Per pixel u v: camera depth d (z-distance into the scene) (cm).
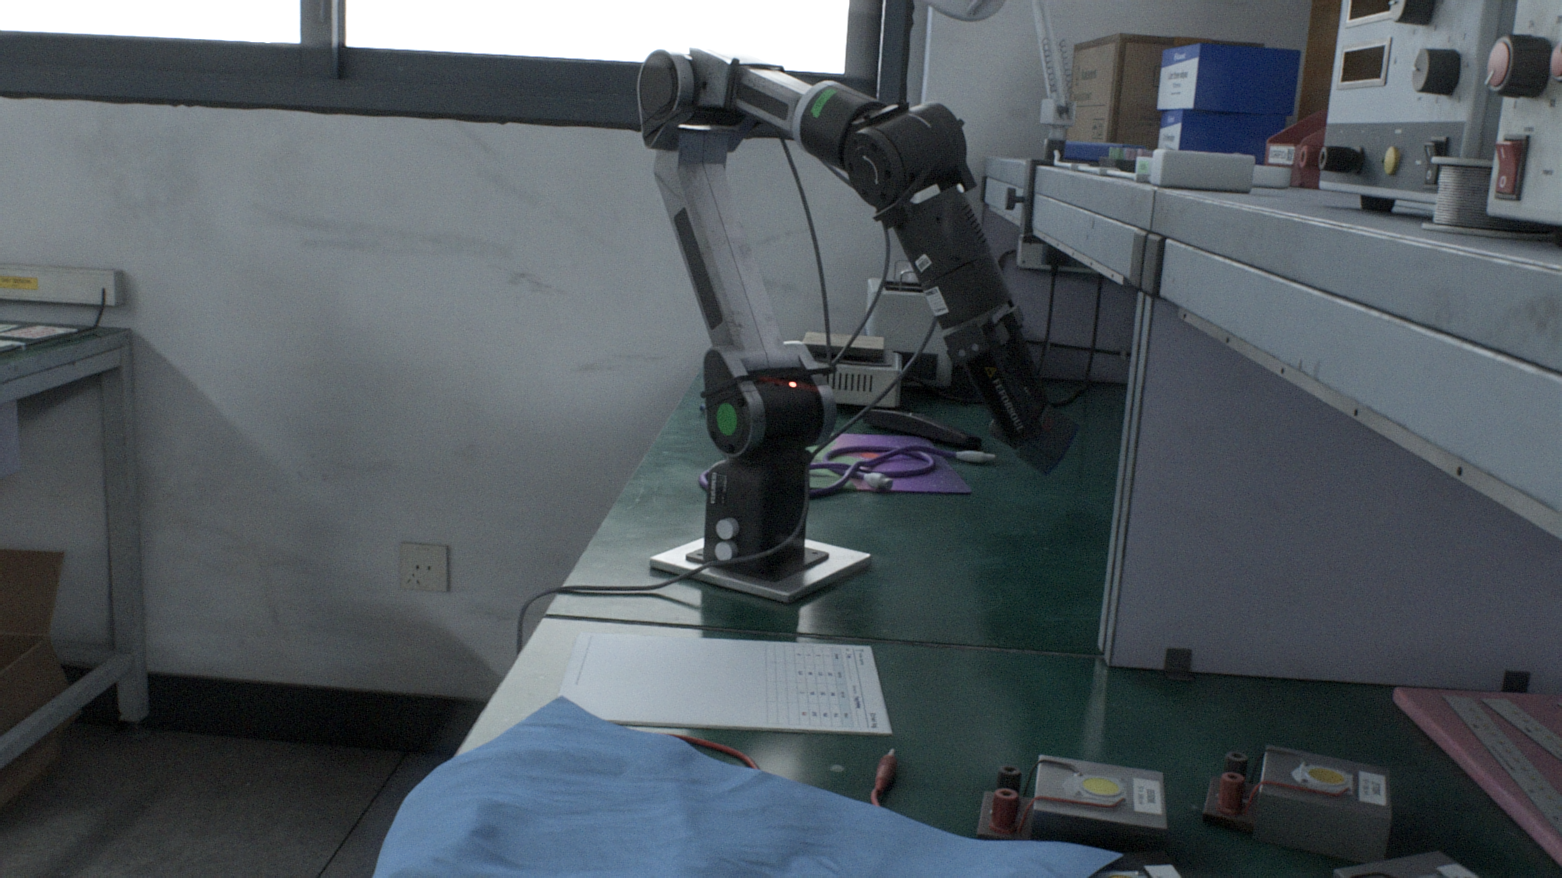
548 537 247.0
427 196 235.1
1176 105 167.7
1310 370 61.4
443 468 245.2
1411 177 66.6
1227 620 98.9
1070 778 75.5
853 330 236.5
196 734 257.4
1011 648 102.8
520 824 71.7
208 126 234.3
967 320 99.7
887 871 69.7
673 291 236.5
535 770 77.7
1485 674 98.8
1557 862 74.5
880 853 71.3
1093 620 109.8
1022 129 217.3
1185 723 90.9
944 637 104.1
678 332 238.0
